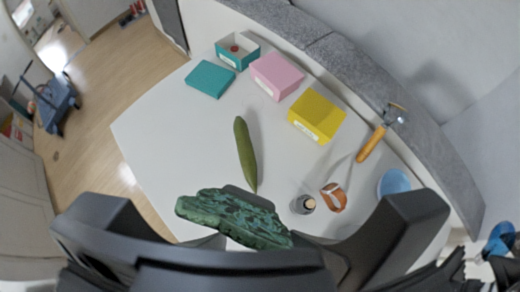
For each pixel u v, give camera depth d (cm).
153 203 36.3
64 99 102.4
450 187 37.4
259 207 17.5
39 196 70.0
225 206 13.9
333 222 38.5
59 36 167.9
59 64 139.0
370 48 129.9
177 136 42.3
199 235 35.2
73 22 106.9
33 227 46.8
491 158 45.0
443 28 69.6
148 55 144.0
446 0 53.8
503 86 46.7
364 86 45.3
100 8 129.5
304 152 43.7
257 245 10.7
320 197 40.3
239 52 52.9
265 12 53.5
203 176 39.7
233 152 42.2
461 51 68.1
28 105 94.1
